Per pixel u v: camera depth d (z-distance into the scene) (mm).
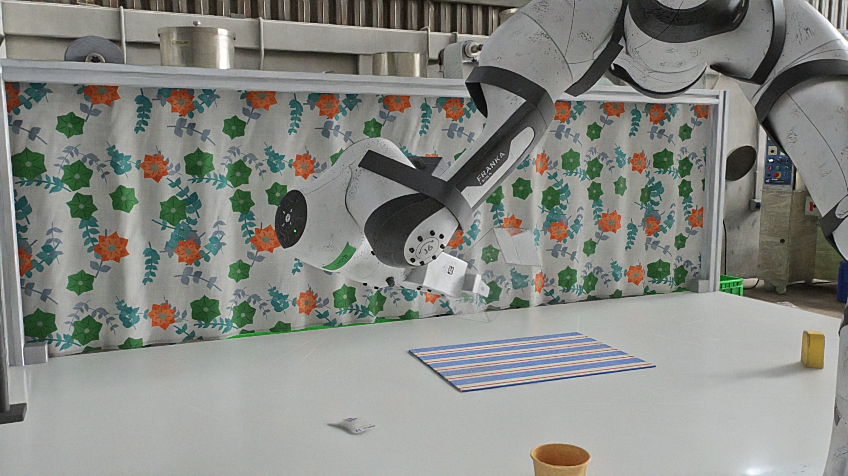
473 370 1370
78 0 4026
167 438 1059
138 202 1530
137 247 1534
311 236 827
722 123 2092
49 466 968
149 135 1521
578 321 1776
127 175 1504
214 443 1040
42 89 1423
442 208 789
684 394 1246
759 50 779
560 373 1351
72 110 1456
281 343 1577
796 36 761
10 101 1405
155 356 1480
